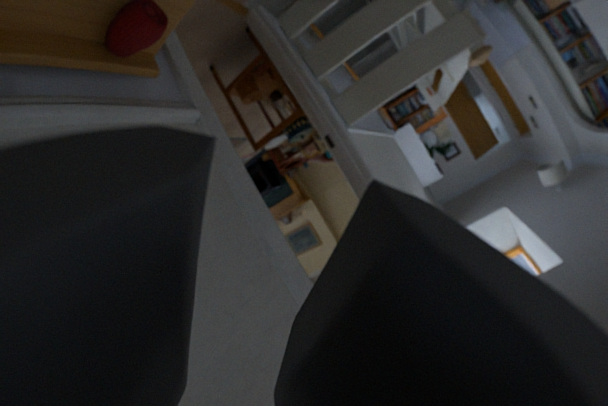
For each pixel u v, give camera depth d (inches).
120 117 12.08
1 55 6.34
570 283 41.51
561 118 84.48
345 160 50.28
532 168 117.34
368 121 88.28
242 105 95.75
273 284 16.22
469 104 165.81
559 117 84.83
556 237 58.59
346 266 2.02
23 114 7.31
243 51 65.99
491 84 141.36
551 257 58.20
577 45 69.61
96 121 11.00
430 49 45.60
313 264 183.97
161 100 15.61
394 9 46.51
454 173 167.38
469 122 164.07
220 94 80.01
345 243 2.34
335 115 50.44
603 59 68.06
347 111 55.19
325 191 175.55
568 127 83.67
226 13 49.59
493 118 169.56
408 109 165.98
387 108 167.27
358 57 134.01
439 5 43.70
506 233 103.16
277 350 13.56
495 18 87.87
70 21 9.00
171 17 13.28
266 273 16.25
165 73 17.37
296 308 16.67
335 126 50.28
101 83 12.22
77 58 9.82
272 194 185.68
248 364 11.66
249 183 18.35
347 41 51.99
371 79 51.74
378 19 48.32
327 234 175.04
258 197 18.41
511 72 100.75
